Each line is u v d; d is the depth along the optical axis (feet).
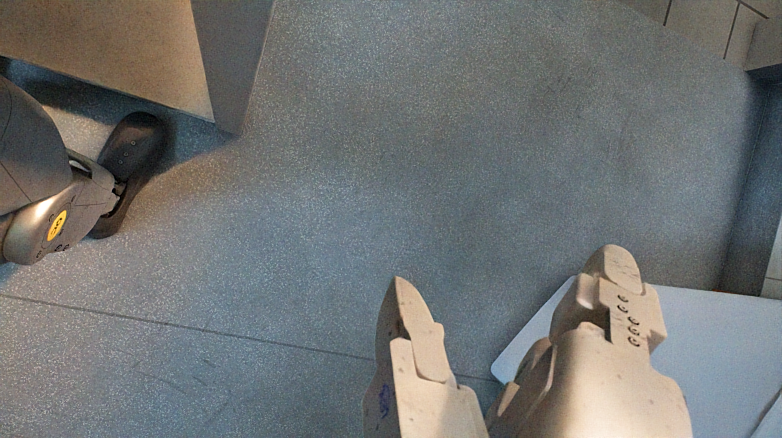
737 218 3.870
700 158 3.709
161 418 2.553
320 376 2.827
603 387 0.352
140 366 2.500
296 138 2.678
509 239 3.190
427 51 2.897
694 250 3.761
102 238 2.398
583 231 3.388
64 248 1.545
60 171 1.197
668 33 3.510
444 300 3.062
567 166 3.301
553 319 0.555
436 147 2.964
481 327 3.169
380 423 0.422
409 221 2.941
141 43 2.133
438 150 2.970
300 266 2.739
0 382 2.301
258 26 0.810
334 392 2.863
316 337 2.801
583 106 3.308
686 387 2.065
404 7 2.829
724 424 1.834
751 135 3.876
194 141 2.505
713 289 3.845
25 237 1.215
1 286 2.273
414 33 2.861
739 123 3.821
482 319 3.167
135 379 2.497
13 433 2.334
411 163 2.917
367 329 2.903
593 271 0.620
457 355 3.124
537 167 3.220
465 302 3.115
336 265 2.809
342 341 2.856
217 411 2.646
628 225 3.520
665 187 3.612
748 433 1.749
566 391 0.348
